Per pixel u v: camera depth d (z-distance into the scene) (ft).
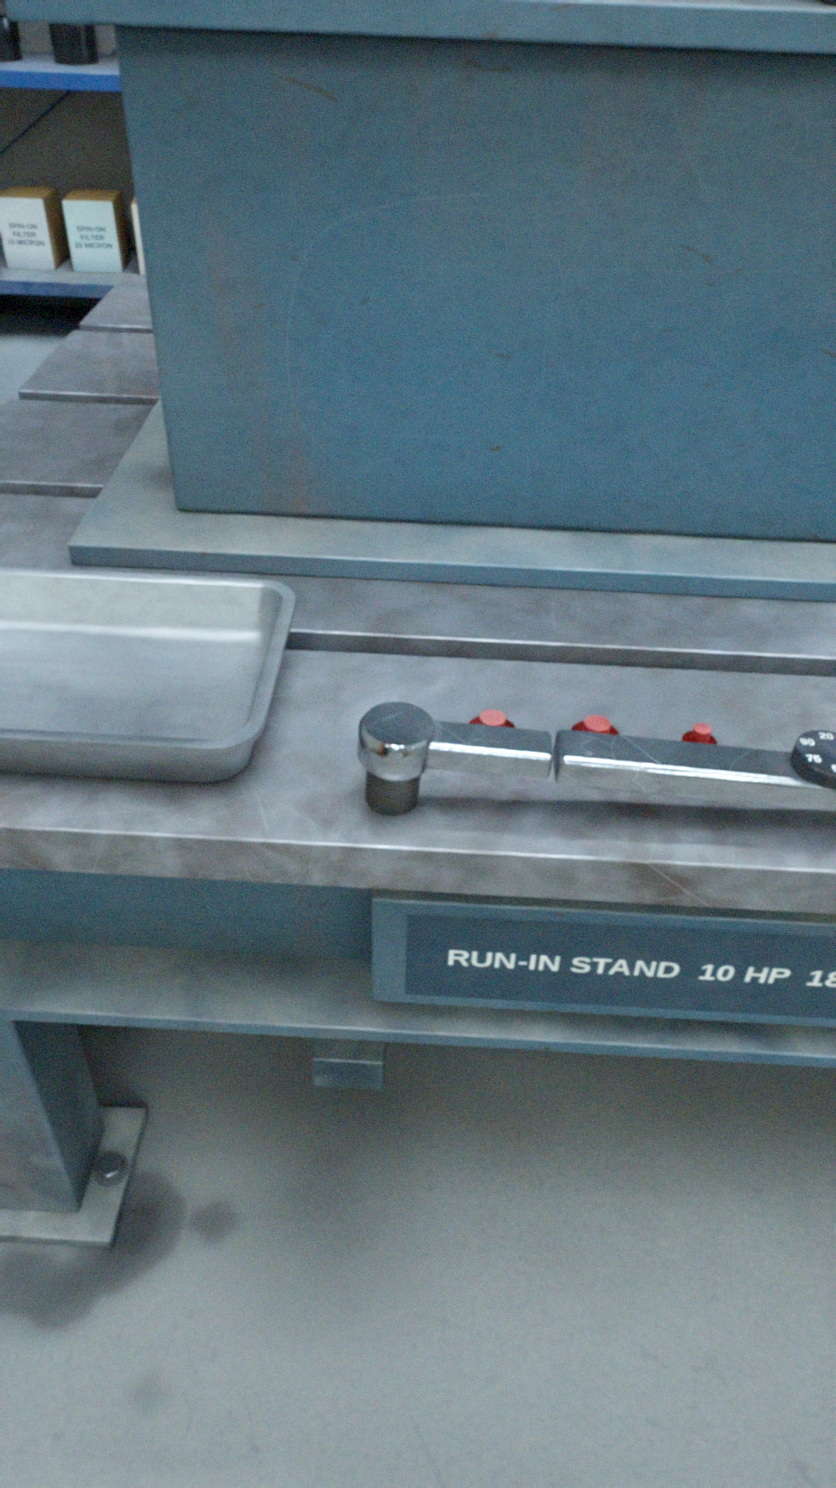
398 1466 2.429
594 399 2.190
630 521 2.360
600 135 1.888
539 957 1.962
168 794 1.745
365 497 2.354
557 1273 2.778
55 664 2.005
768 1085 3.236
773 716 1.960
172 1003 2.169
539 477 2.305
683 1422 2.516
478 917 1.903
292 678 2.009
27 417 2.930
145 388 3.121
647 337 2.106
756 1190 2.972
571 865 1.670
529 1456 2.452
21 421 2.908
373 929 1.939
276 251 2.037
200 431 2.275
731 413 2.195
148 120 1.907
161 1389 2.538
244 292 2.089
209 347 2.160
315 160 1.935
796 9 1.654
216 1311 2.680
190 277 2.075
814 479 2.277
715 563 2.295
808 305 2.053
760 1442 2.488
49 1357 2.586
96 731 1.852
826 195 1.931
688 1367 2.610
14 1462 2.413
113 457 2.746
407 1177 2.972
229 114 1.895
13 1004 2.155
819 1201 2.952
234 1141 3.042
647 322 2.088
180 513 2.403
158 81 1.868
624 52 1.808
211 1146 3.028
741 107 1.851
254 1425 2.485
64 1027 2.624
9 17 1.709
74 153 8.087
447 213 1.981
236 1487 2.388
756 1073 3.268
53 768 1.744
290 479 2.336
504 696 1.984
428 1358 2.609
